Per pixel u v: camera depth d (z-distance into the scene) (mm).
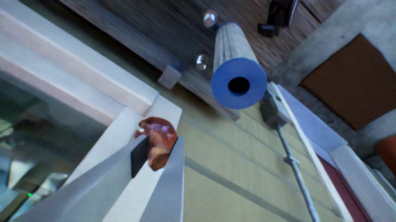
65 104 295
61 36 303
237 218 314
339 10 1090
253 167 448
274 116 685
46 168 605
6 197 2859
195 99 492
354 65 1258
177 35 416
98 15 344
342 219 570
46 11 357
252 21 386
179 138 143
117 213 201
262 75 195
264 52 421
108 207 93
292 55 1261
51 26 304
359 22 1116
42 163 591
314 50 1230
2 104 363
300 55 1257
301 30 388
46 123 368
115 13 394
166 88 442
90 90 310
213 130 457
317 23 378
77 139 403
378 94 1361
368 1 1053
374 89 1343
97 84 318
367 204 1300
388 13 1078
